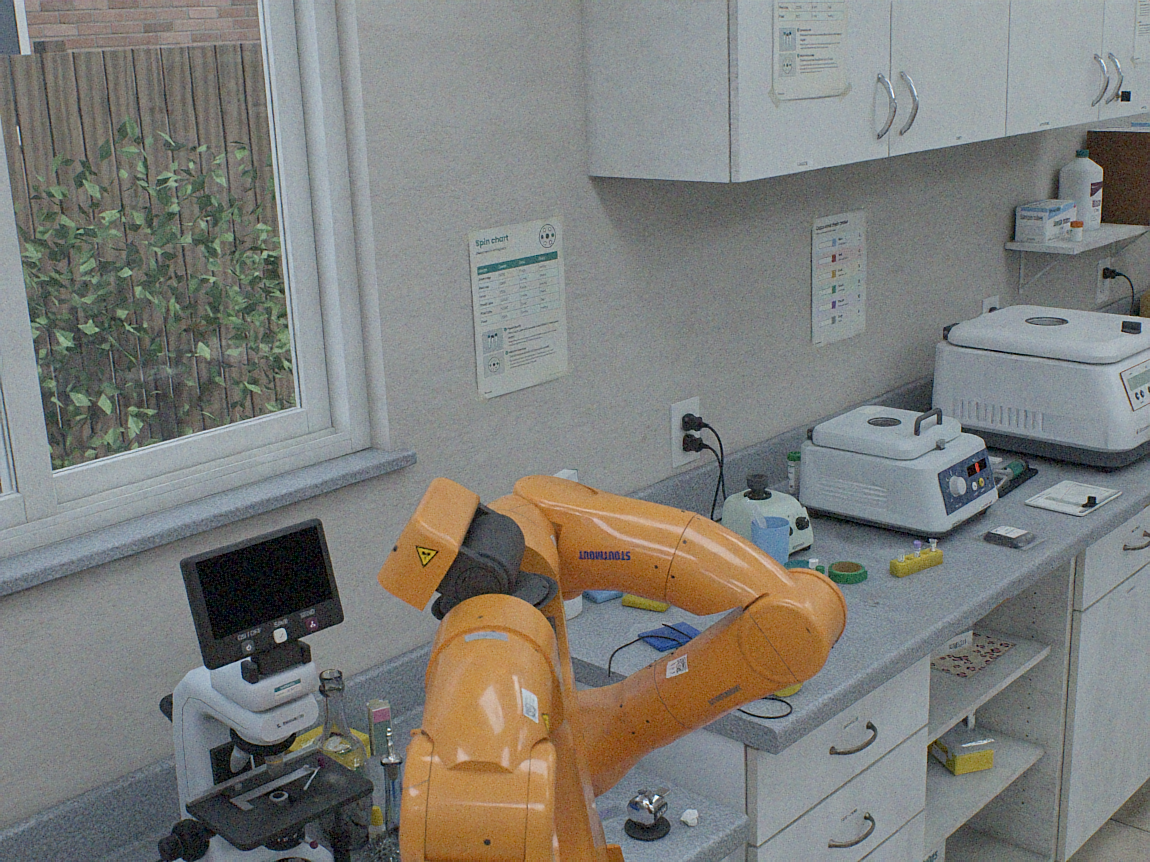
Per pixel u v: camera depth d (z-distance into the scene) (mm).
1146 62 3302
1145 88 3321
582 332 2498
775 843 2078
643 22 2282
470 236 2264
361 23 2043
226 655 1578
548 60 2330
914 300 3329
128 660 1931
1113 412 2899
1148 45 3291
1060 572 2791
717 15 2180
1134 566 2974
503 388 2373
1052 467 3020
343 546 2178
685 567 1335
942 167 3326
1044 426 3006
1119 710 3051
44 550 1845
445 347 2266
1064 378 2952
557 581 1265
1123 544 2907
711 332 2772
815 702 2031
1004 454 3124
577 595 1424
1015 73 2835
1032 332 3056
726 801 2061
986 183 3497
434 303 2234
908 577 2465
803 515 2598
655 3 2256
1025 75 2868
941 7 2586
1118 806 3149
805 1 2275
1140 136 3742
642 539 1350
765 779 2029
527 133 2322
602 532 1363
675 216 2634
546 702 1031
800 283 2970
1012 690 2929
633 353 2610
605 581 1375
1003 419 3071
